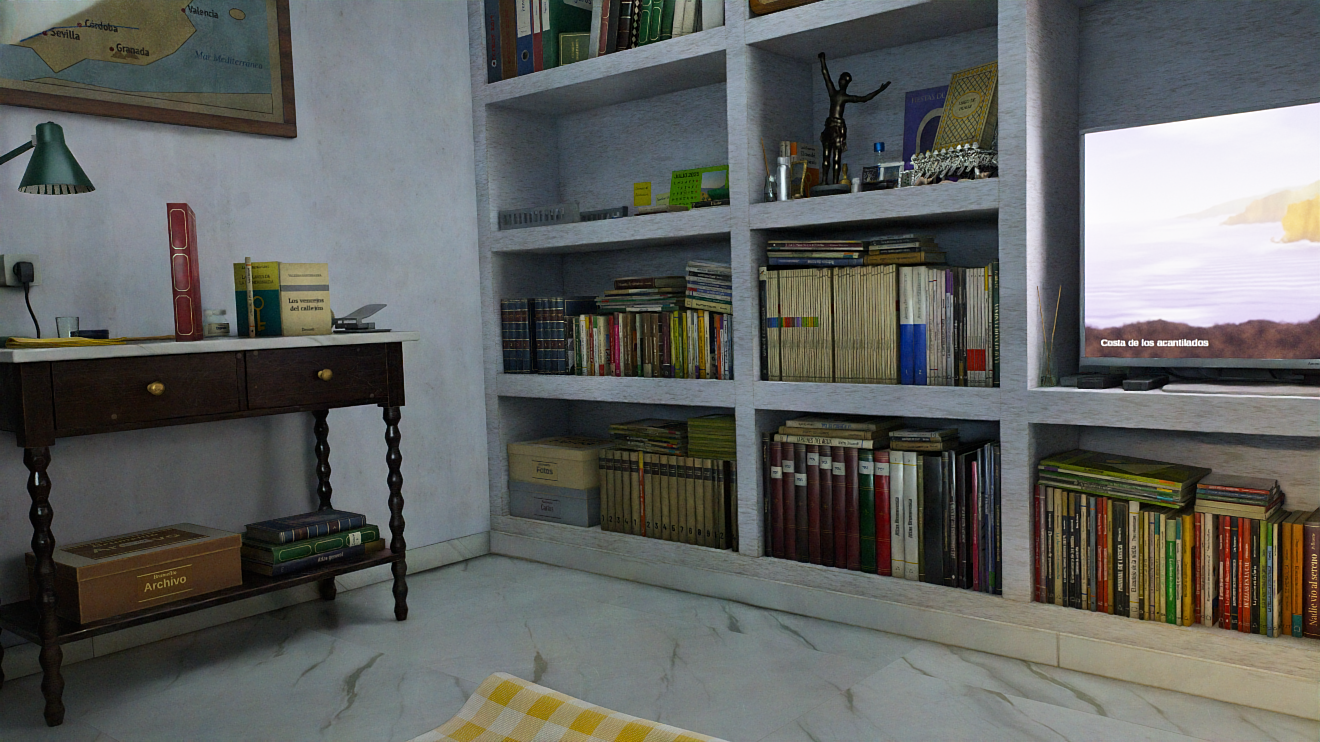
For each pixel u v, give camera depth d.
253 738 2.009
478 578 3.140
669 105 3.253
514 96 3.242
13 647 2.395
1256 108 2.032
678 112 3.232
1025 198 2.231
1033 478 2.292
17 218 2.392
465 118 3.358
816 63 2.903
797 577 2.684
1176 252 2.142
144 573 2.285
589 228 3.074
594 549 3.144
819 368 2.621
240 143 2.787
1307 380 2.035
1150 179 2.164
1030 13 2.218
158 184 2.627
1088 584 2.226
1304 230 1.997
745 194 2.702
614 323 3.073
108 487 2.552
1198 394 2.044
